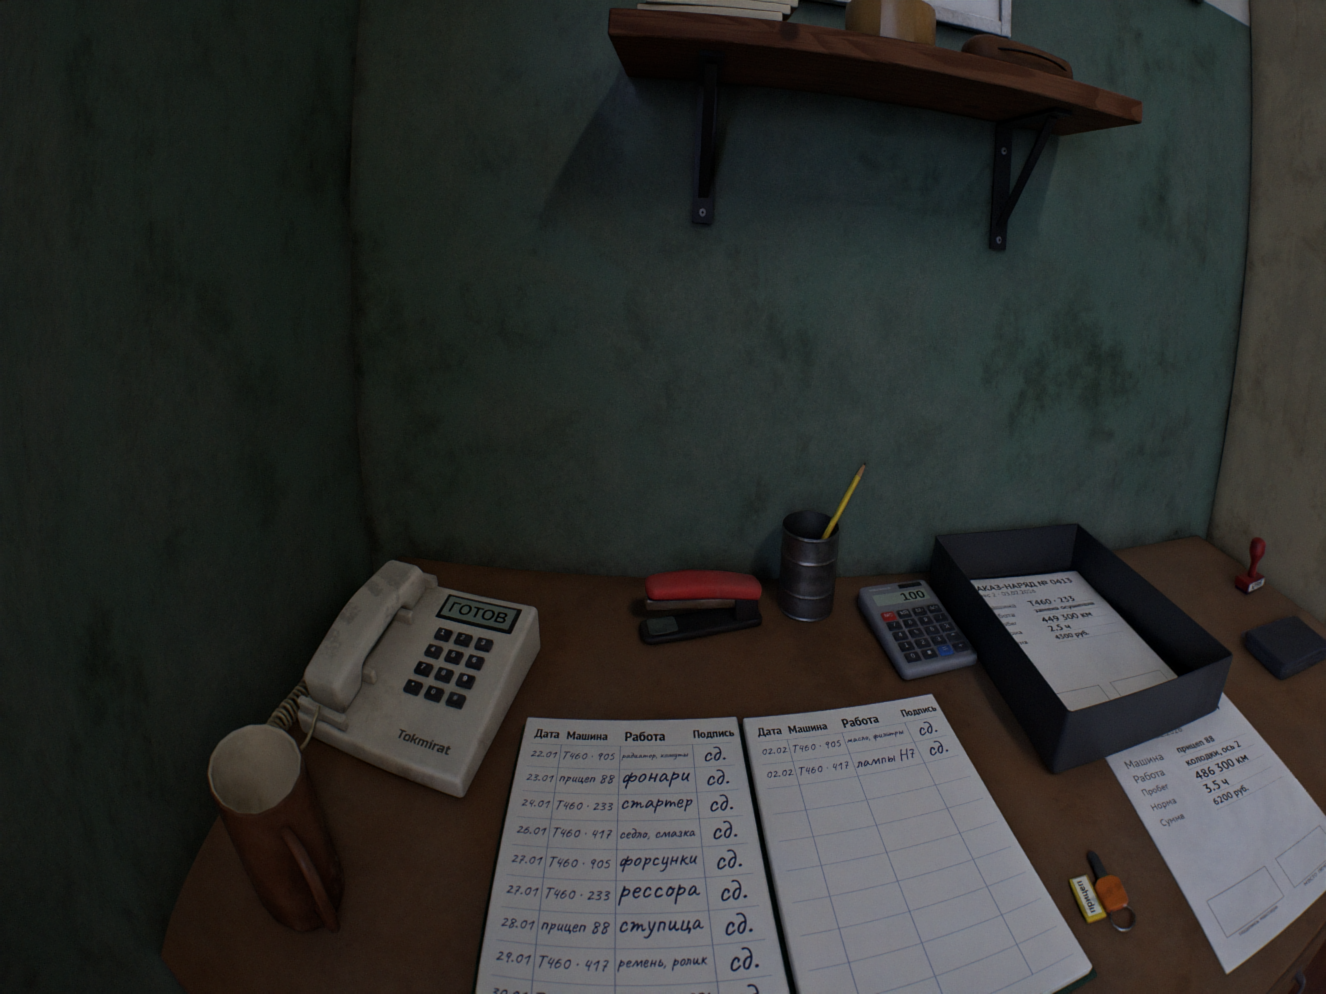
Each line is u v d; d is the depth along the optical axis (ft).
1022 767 1.536
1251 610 2.132
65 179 0.547
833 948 1.020
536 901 1.034
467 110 2.113
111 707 0.586
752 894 1.137
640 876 1.149
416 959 0.834
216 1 1.096
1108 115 1.902
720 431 2.427
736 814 1.350
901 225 2.413
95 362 0.729
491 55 2.097
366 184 2.085
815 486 2.516
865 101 2.323
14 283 0.320
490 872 1.109
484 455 2.305
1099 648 2.009
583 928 0.999
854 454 2.521
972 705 1.809
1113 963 0.895
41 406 0.470
